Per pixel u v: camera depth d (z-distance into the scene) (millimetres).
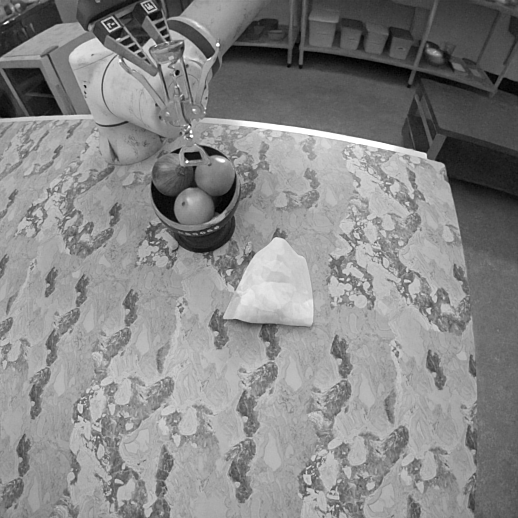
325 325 499
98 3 258
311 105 2133
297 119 2028
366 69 2526
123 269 559
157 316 510
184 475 379
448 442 389
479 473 903
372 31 2087
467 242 1474
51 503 342
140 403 433
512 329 1207
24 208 658
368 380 449
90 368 459
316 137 760
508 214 1586
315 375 457
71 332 492
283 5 2495
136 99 479
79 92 1214
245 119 2032
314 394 441
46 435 396
